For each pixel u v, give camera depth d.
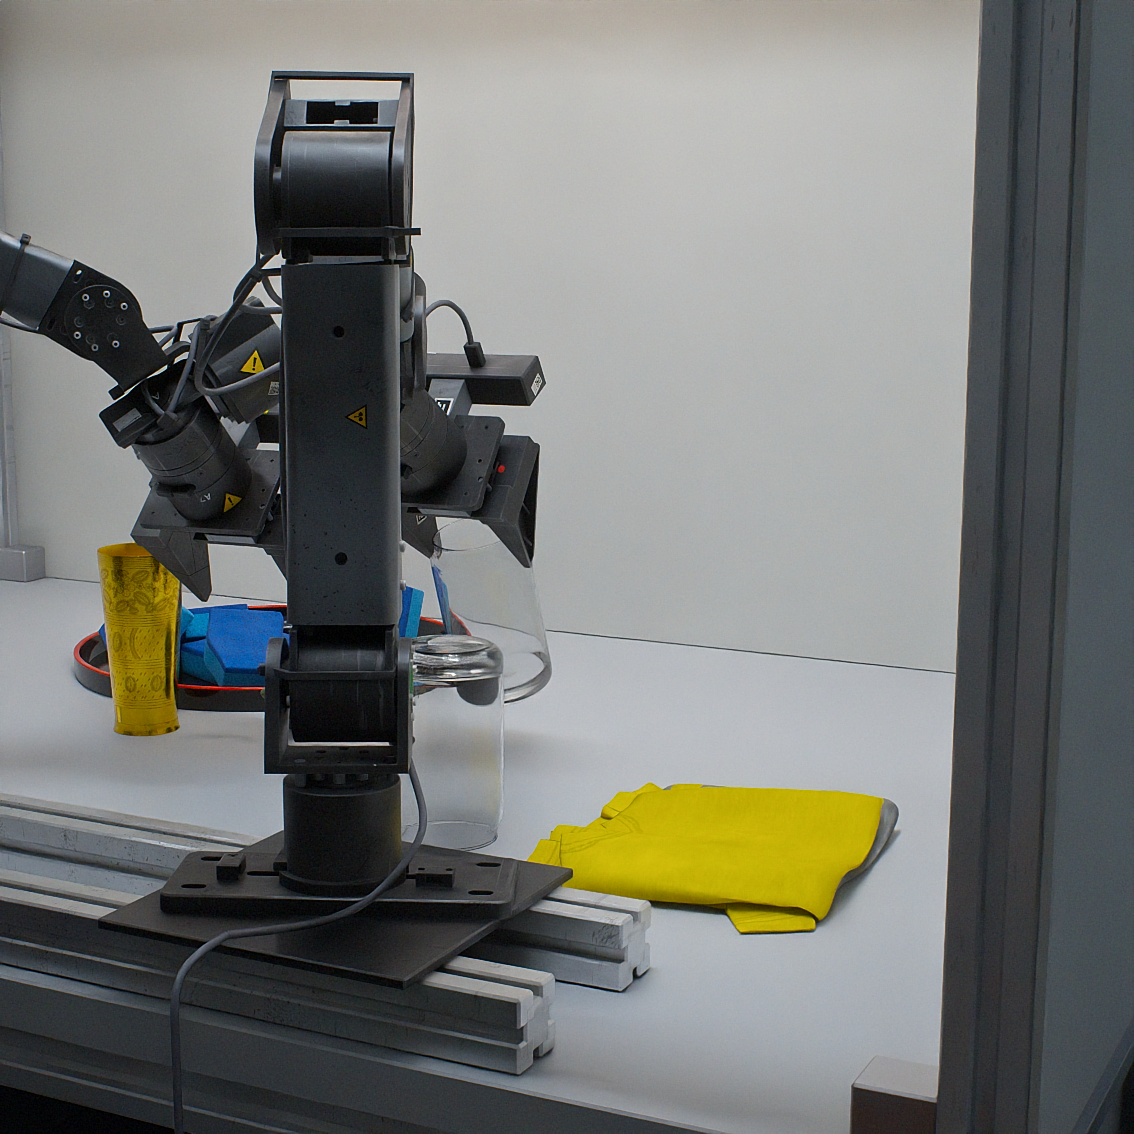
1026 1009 0.850
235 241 2.110
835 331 1.840
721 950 1.153
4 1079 1.133
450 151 1.983
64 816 1.274
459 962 1.023
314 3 2.024
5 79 2.210
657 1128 0.938
